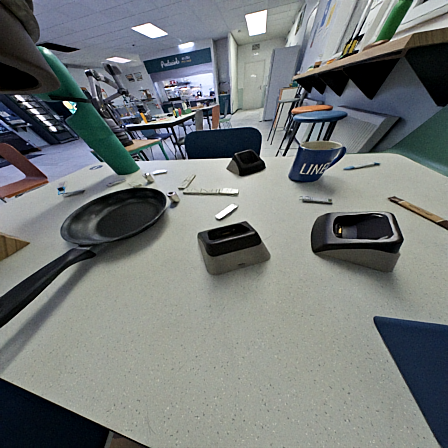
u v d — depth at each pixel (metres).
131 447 0.230
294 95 2.787
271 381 0.115
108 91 7.205
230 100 6.259
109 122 1.332
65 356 0.140
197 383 0.118
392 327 0.119
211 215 0.281
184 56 5.423
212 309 0.158
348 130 1.081
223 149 0.681
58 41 3.806
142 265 0.210
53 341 0.150
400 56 0.749
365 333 0.131
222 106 6.735
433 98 0.598
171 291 0.177
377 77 0.914
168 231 0.259
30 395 0.289
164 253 0.222
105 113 1.284
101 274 0.205
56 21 2.987
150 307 0.166
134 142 1.635
